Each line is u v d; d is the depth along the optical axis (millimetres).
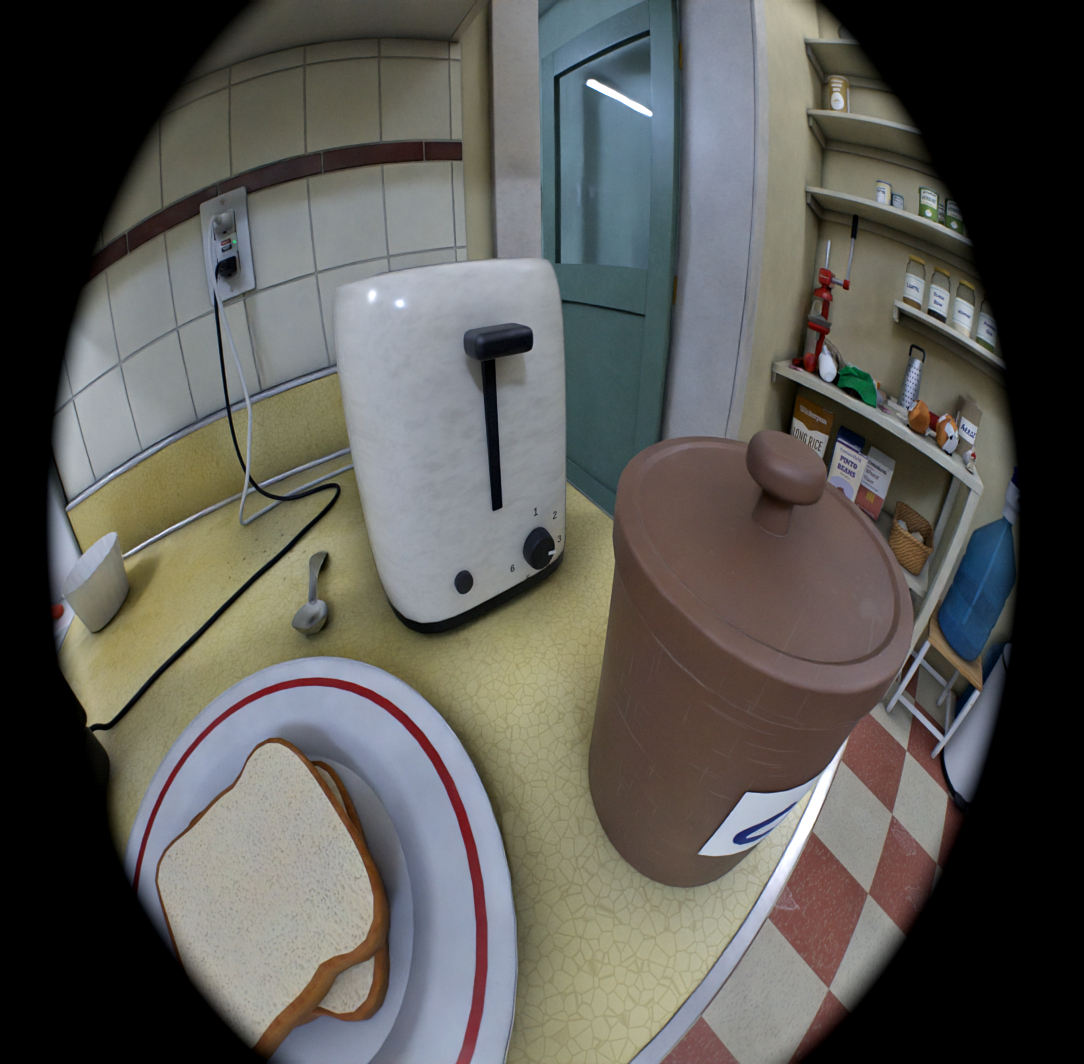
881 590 75
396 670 226
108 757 114
